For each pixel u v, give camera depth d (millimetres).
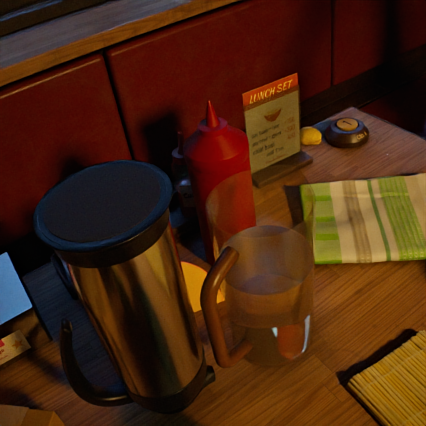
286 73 1323
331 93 1527
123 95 1068
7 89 921
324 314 587
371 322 568
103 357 578
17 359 587
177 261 386
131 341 386
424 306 575
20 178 1016
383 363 513
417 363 506
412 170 784
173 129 1192
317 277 634
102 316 370
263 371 537
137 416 513
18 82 936
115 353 406
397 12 1473
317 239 660
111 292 348
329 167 819
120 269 335
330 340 557
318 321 580
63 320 409
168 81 1118
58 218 339
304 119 1489
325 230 672
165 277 367
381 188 728
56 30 904
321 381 518
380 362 514
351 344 549
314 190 743
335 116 947
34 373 571
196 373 458
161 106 1140
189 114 1198
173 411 490
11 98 925
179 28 1071
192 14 944
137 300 358
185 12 933
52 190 369
